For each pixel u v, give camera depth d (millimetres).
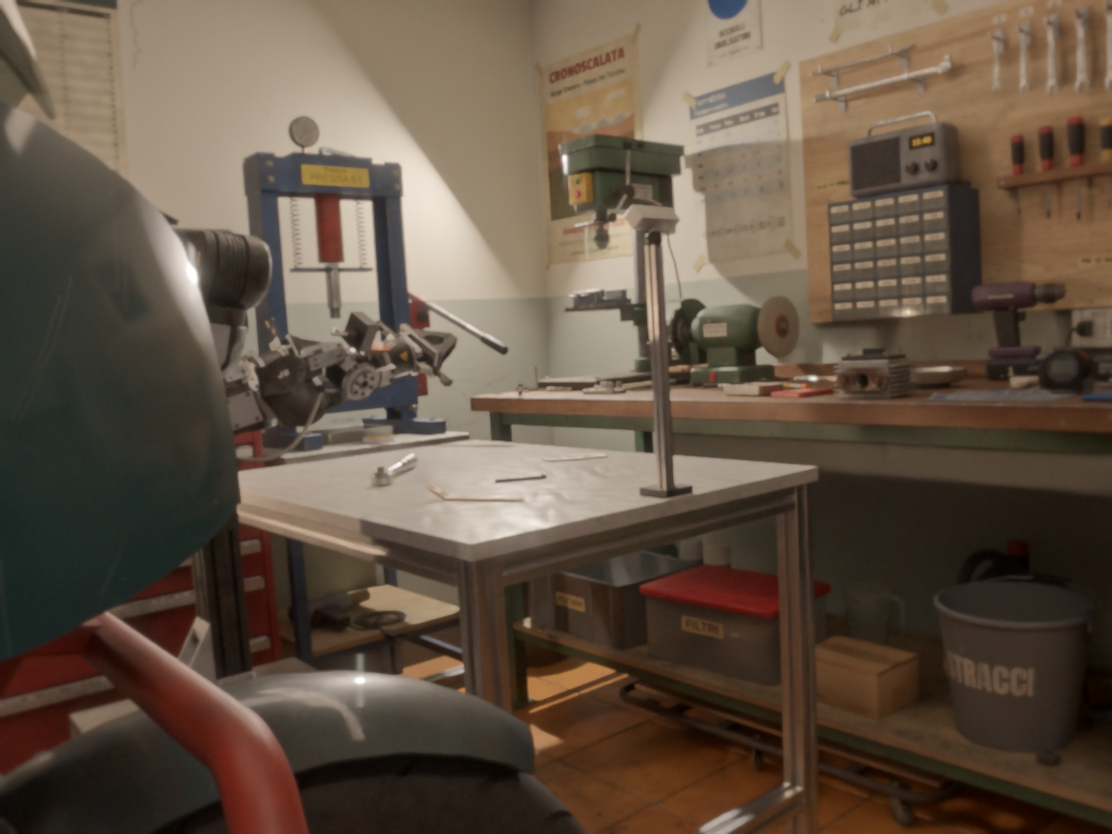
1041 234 2069
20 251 326
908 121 2281
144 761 473
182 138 2583
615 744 2418
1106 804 1486
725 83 2727
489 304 3281
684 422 2120
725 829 1545
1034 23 2027
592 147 2582
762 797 1644
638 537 1393
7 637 297
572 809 2090
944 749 1717
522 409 2475
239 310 1302
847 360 1799
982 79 2130
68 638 467
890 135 2206
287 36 2770
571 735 2490
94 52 2421
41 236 337
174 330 395
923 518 2393
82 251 354
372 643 2485
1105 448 1446
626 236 3095
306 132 2528
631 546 1371
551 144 3329
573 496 1486
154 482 361
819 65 2378
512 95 3318
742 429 1996
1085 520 2085
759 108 2643
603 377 2633
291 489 1744
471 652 1229
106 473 339
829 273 2498
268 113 2742
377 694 568
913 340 2365
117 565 339
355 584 2976
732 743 2379
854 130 2396
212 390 413
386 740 538
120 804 452
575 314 3329
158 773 469
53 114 2362
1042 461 2147
